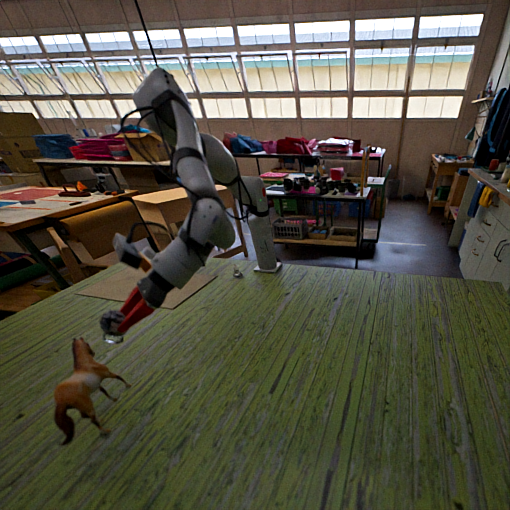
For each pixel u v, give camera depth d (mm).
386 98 5023
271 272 1143
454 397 634
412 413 600
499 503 459
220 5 4557
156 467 506
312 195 2658
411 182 5876
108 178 2036
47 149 3336
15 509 452
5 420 585
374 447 537
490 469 504
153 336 812
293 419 587
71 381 499
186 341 793
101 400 627
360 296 995
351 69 4818
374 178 3282
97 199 1896
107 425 576
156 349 766
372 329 839
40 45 5349
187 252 537
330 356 743
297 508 453
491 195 2193
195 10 4649
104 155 3153
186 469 504
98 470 502
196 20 4727
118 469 503
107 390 650
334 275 1129
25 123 3265
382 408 610
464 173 4098
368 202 5103
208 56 4849
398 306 942
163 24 4835
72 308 931
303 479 490
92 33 5098
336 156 4172
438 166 4464
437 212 5125
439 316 894
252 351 759
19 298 2204
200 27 4787
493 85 4295
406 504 458
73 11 4927
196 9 4639
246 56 4767
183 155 530
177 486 480
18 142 3261
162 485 482
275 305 947
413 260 3384
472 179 3154
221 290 1030
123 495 469
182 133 532
